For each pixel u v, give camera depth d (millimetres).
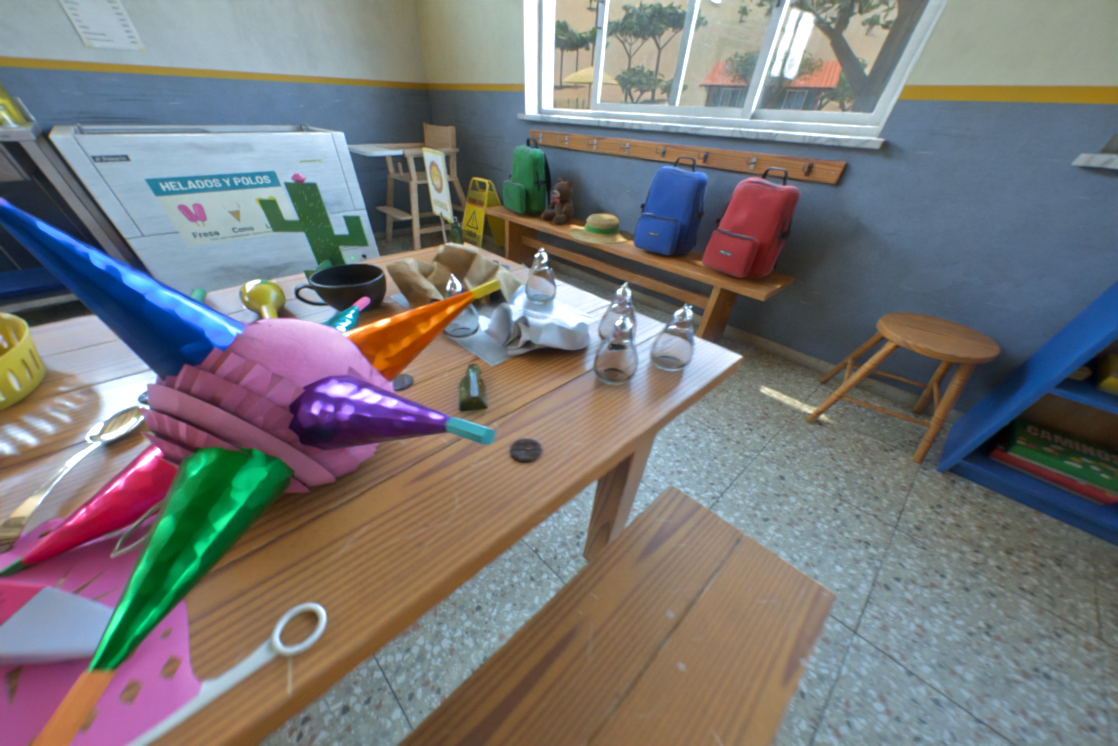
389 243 3070
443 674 789
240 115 2228
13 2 1609
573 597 533
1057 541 1088
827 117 1435
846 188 1390
